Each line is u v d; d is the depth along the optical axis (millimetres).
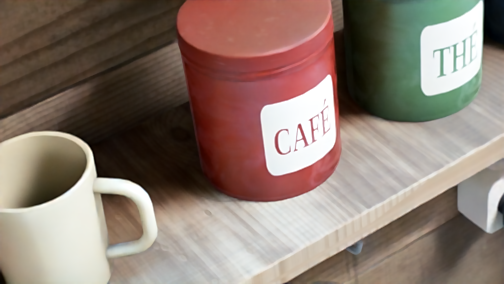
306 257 726
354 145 798
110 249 700
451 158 775
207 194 772
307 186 757
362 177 769
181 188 780
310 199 756
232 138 728
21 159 702
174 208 764
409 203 764
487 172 1115
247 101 703
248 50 686
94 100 816
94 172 669
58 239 655
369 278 1134
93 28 784
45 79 782
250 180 747
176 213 759
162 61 836
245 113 710
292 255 716
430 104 802
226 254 721
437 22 759
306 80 706
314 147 742
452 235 1185
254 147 727
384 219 756
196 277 707
